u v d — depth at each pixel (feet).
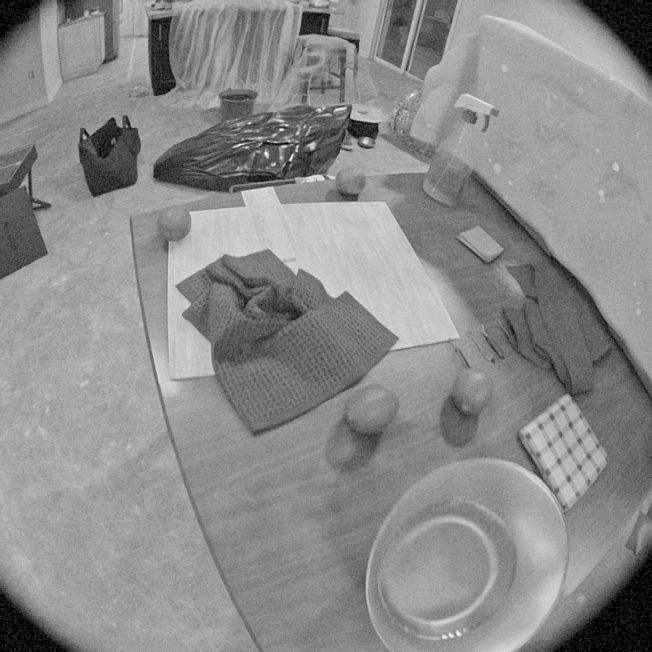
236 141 5.943
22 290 4.663
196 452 1.427
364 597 1.129
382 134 9.017
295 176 6.488
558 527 1.012
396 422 1.624
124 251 5.392
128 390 4.065
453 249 2.423
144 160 7.070
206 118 8.559
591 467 1.483
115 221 5.798
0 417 3.435
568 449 1.567
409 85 12.925
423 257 2.321
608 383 1.896
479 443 1.591
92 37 10.245
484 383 1.565
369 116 8.208
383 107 10.475
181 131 8.004
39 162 6.949
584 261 2.196
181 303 1.855
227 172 6.075
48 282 4.831
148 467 3.561
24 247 4.779
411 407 1.678
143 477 3.481
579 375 1.809
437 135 3.051
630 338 1.925
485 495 1.242
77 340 4.338
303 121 6.465
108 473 3.416
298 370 1.677
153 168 6.657
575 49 6.229
